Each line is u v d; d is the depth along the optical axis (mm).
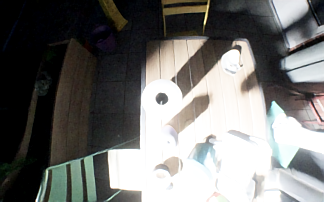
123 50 1410
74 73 1008
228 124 449
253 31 1350
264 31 1340
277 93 1133
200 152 222
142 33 1449
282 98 1112
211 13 1462
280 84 998
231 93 477
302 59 862
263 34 1332
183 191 401
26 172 719
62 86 860
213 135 444
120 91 1287
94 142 1179
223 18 1428
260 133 424
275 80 1170
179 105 256
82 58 1116
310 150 834
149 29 1456
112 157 672
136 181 629
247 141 148
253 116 444
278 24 1351
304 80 815
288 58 982
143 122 478
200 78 502
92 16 1634
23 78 1486
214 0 1528
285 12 1295
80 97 1105
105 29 1288
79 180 423
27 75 1489
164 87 268
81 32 1568
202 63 518
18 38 1714
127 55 1389
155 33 1432
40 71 889
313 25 1084
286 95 1115
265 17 1397
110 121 1220
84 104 1170
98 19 1599
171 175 421
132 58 1373
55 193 334
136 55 1378
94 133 1202
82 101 1136
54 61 940
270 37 1312
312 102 1045
